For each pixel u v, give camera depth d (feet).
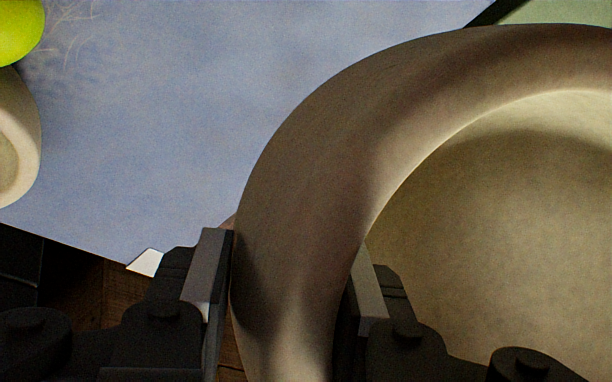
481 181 0.614
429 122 0.368
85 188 1.839
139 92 1.610
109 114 1.647
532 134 0.565
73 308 3.281
